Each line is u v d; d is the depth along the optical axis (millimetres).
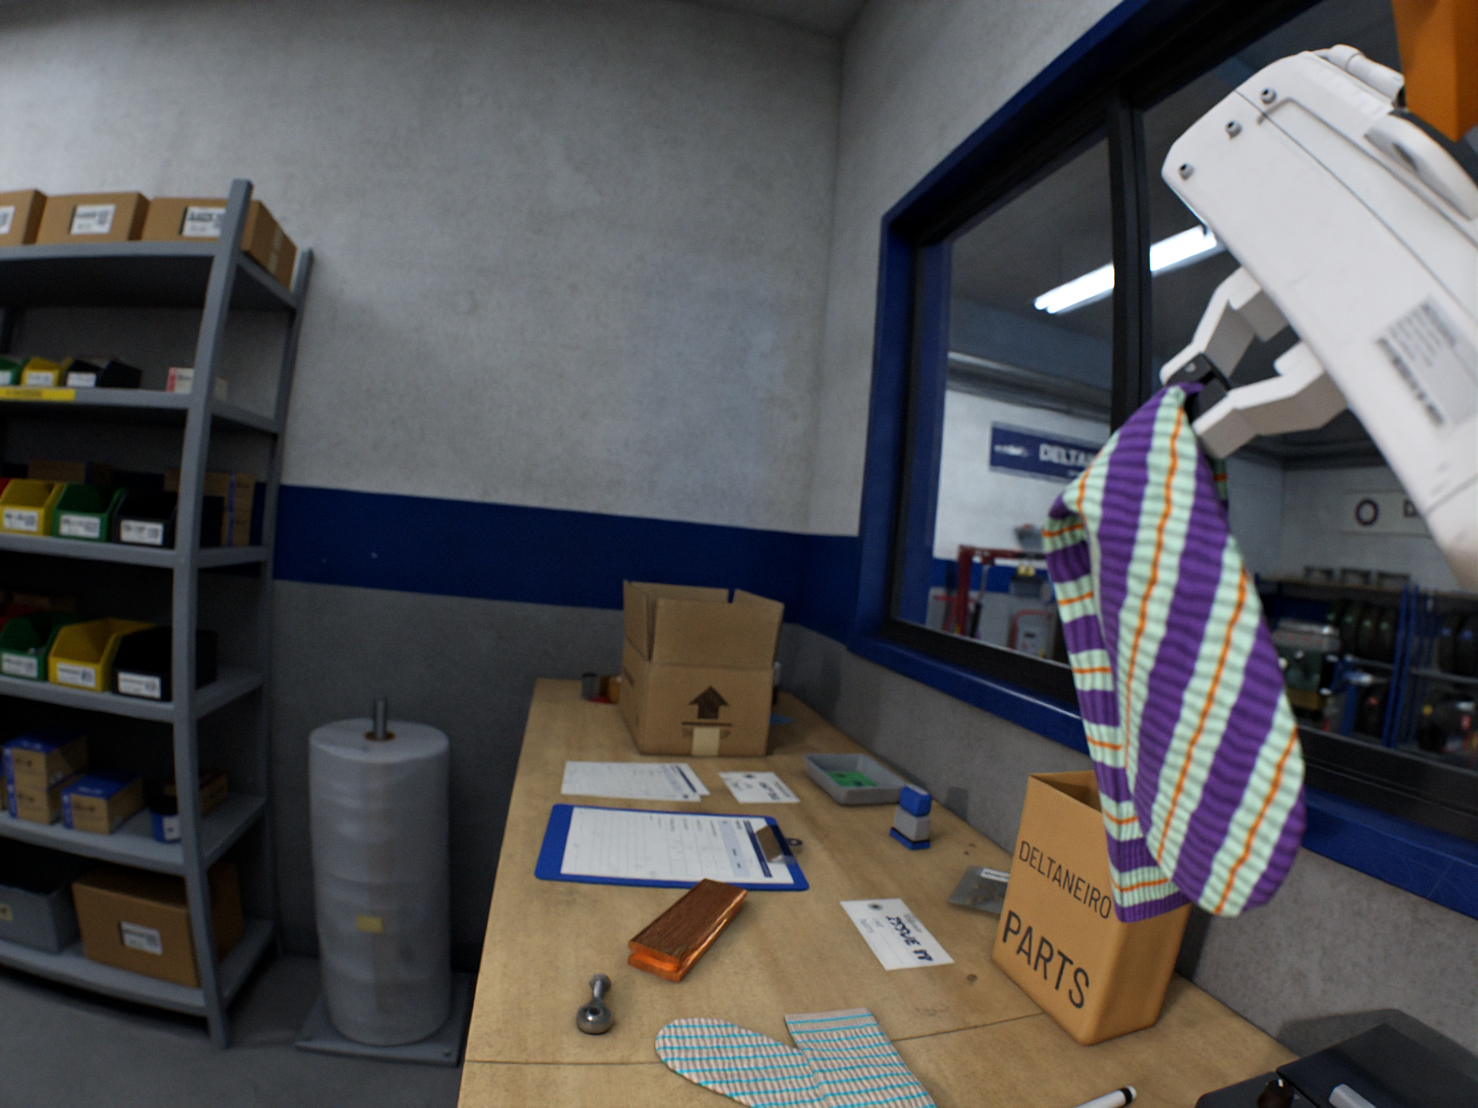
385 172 1637
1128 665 195
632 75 1762
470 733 1766
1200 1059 445
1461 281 116
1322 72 159
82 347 1470
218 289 1175
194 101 1489
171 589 1571
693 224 1824
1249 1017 489
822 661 1720
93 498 1285
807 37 1864
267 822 1608
